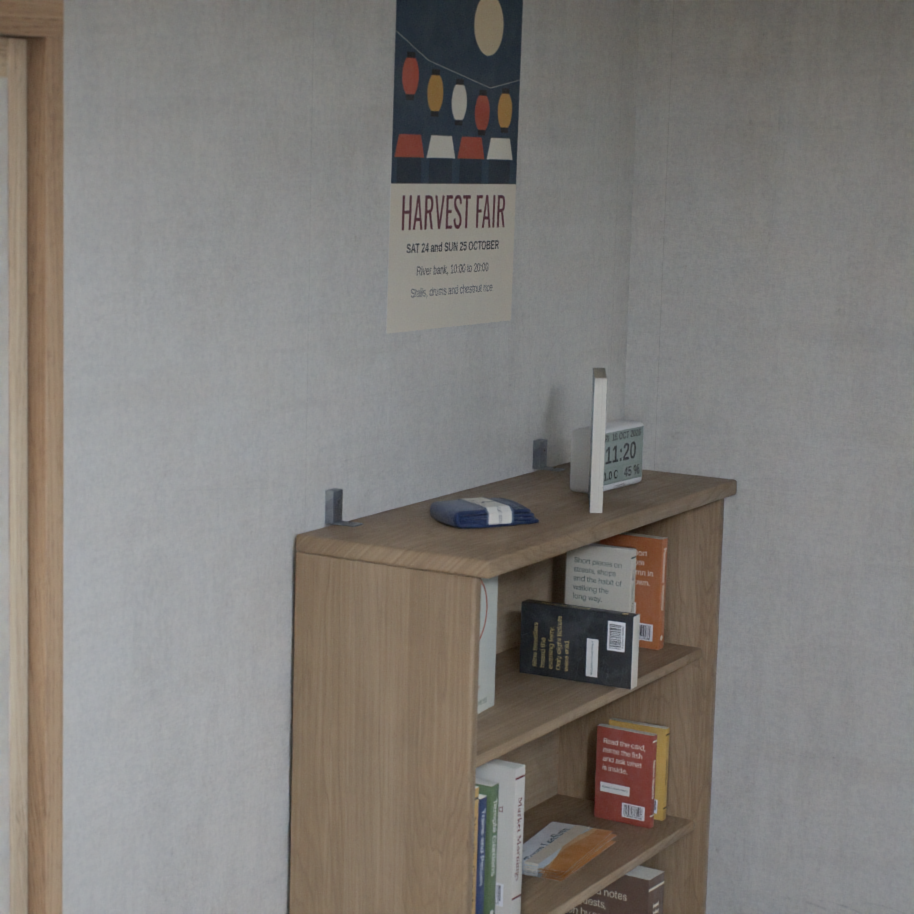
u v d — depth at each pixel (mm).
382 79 2994
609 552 3357
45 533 2465
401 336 3103
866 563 3586
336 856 2921
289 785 2963
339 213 2933
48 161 2406
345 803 2904
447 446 3248
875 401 3547
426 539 2881
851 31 3496
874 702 3607
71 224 2459
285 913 2986
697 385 3696
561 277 3515
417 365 3149
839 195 3537
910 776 3591
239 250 2743
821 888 3691
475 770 2817
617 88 3624
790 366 3611
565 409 3573
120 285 2545
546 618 3265
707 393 3689
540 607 3267
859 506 3580
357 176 2963
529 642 3282
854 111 3509
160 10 2561
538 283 3448
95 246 2499
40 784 2511
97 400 2529
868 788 3629
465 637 2784
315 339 2912
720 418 3683
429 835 2845
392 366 3089
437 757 2825
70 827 2563
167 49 2579
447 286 3199
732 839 3762
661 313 3714
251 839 2895
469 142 3214
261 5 2733
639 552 3459
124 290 2552
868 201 3514
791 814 3703
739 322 3646
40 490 2461
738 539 3692
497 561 2771
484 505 2987
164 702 2698
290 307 2853
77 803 2570
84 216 2477
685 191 3667
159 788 2707
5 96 2376
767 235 3605
